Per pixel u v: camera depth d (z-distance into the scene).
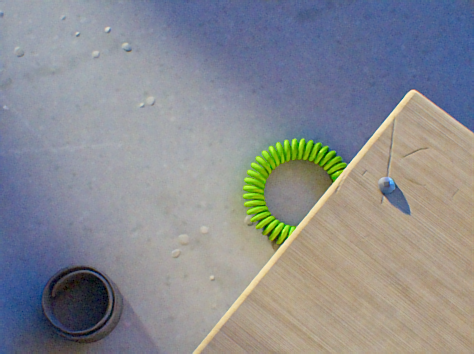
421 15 0.702
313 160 0.671
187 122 0.684
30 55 0.695
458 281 0.439
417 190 0.448
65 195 0.672
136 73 0.692
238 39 0.698
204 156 0.678
